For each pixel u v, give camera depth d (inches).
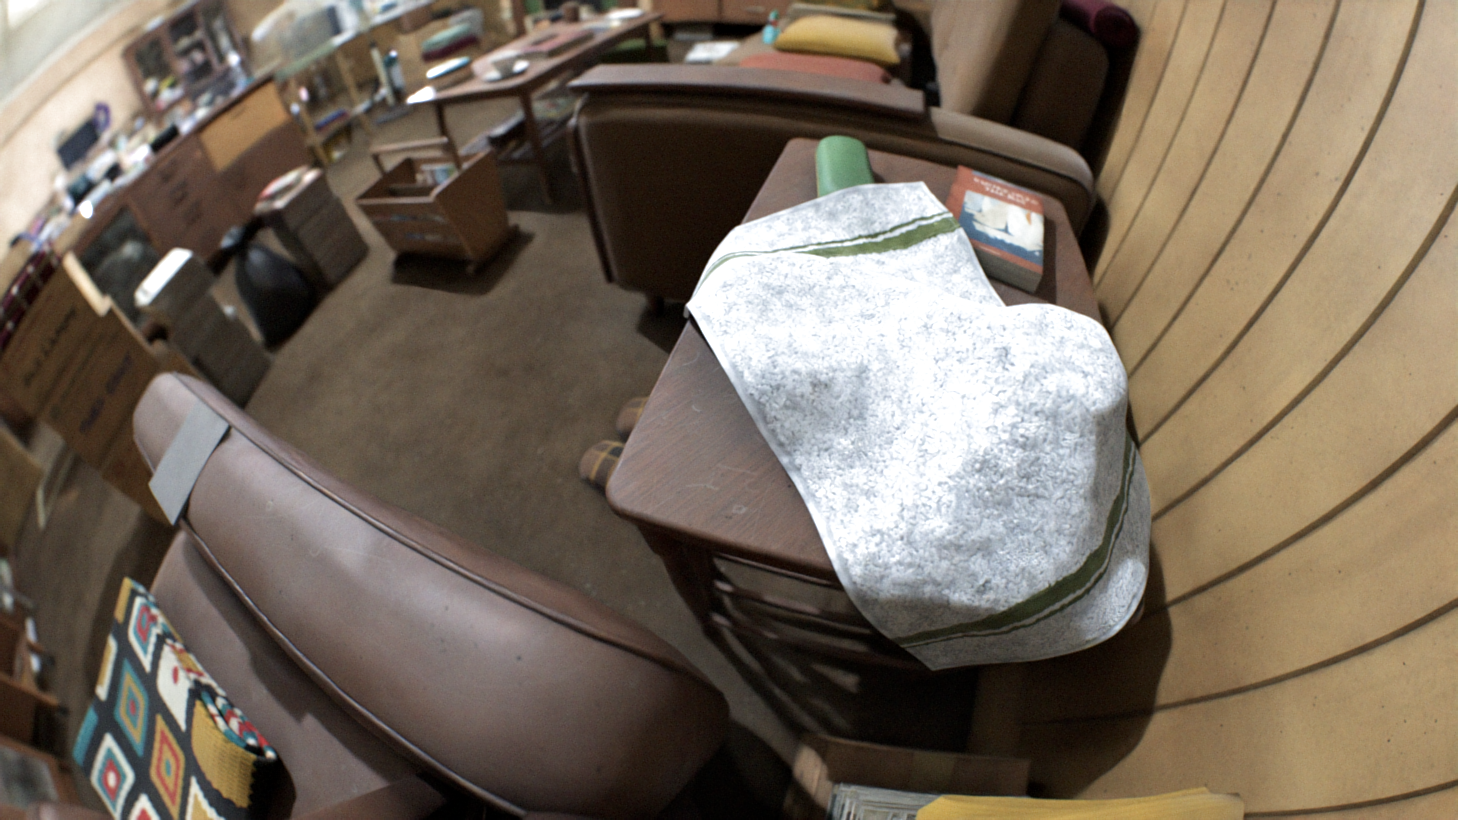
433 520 32.81
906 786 15.64
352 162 78.80
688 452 12.57
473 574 8.49
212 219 51.44
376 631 7.02
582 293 46.99
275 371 42.29
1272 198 9.38
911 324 11.87
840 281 13.39
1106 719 13.79
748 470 12.27
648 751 7.09
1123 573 9.69
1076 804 7.38
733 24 116.41
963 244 16.31
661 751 7.30
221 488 8.43
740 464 12.37
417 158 47.87
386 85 87.42
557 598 8.86
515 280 48.67
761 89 23.91
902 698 26.34
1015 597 9.82
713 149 26.94
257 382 41.06
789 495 11.88
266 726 8.85
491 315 45.60
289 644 7.03
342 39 75.95
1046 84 21.81
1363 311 5.76
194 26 65.36
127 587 8.55
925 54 68.53
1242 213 11.23
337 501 9.20
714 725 13.33
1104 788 11.70
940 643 11.68
